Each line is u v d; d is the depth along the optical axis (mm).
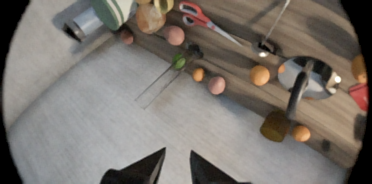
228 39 428
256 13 324
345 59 259
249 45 398
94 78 758
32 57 618
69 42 730
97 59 823
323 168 490
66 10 638
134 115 644
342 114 344
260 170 511
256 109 577
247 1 316
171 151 563
